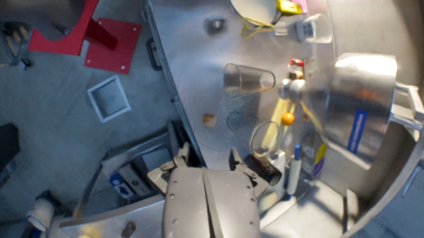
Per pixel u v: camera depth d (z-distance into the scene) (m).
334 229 0.419
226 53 0.349
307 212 0.604
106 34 0.614
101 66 0.840
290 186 0.653
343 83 0.150
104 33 0.584
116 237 0.363
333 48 0.406
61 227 0.242
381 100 0.091
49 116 0.707
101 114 0.969
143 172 0.952
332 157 0.616
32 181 0.635
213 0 0.286
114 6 0.716
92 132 0.955
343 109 0.151
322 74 0.207
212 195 0.115
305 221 0.560
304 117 0.573
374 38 0.218
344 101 0.149
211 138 0.410
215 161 0.443
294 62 0.421
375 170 0.336
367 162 0.122
